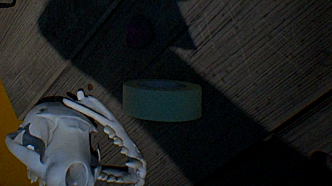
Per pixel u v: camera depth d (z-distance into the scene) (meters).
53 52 0.399
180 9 0.298
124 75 0.332
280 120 0.244
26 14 0.435
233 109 0.264
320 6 0.231
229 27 0.270
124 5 0.337
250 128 0.256
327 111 0.225
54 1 0.403
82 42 0.372
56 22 0.399
